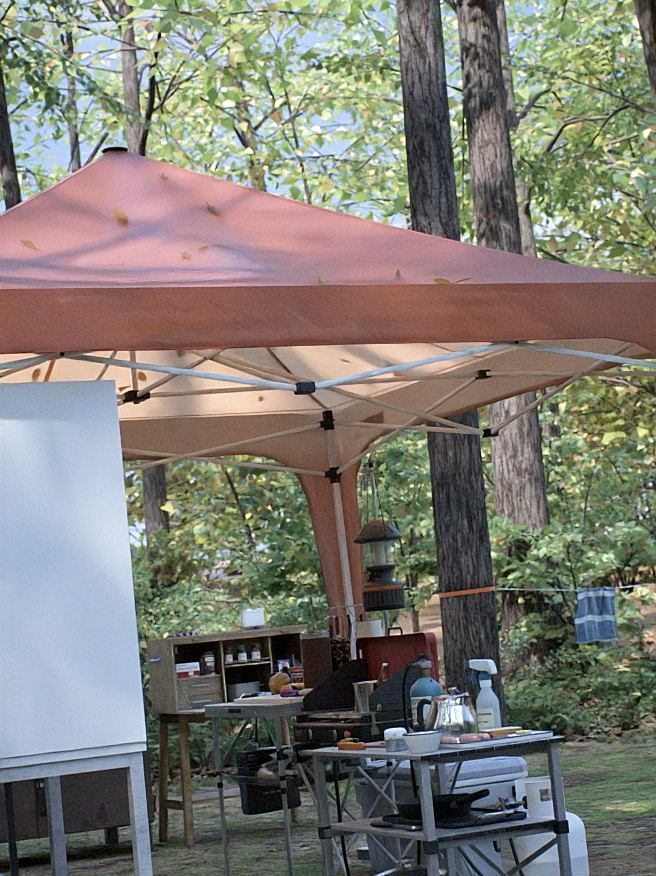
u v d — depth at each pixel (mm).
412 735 5082
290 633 10507
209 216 6703
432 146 12098
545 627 20404
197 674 10305
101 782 9956
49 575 5359
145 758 10072
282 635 10842
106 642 5406
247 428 8914
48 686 5315
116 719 5389
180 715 10224
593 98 32294
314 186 38260
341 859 6981
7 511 5331
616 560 20373
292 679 8225
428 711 5708
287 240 6619
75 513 5417
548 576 19879
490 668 5433
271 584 16222
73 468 5432
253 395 8705
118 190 6798
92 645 5387
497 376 7689
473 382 7876
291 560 15635
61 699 5327
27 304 5349
